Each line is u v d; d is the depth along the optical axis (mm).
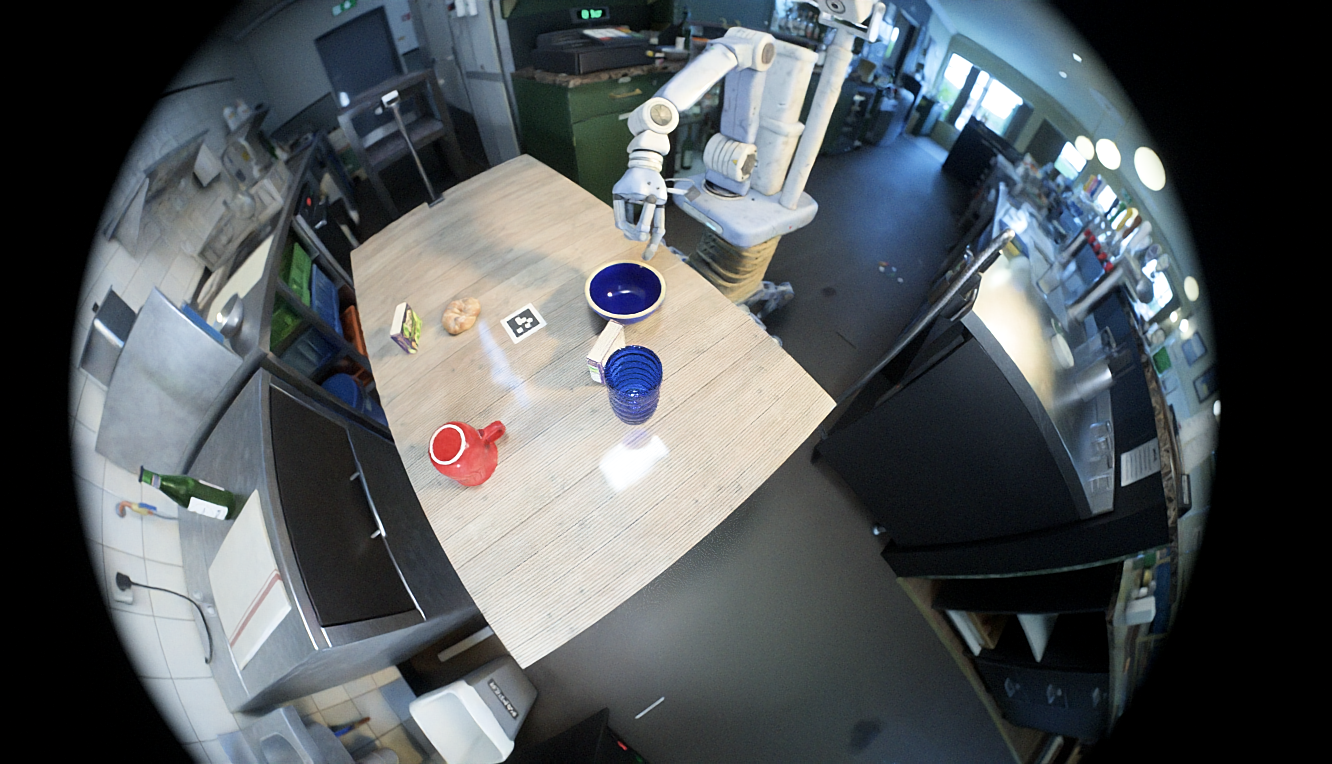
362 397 926
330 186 1652
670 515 492
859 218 1968
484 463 480
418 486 494
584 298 655
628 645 966
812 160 639
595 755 567
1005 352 388
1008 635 649
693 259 1192
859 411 1178
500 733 531
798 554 1094
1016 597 556
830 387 1375
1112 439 250
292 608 244
